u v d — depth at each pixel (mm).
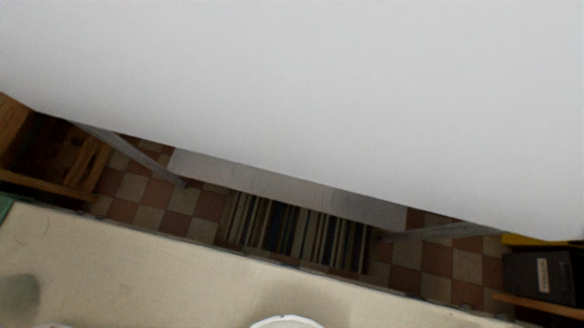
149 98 369
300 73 232
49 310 449
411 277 1274
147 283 463
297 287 461
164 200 1395
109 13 224
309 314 447
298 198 1170
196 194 1406
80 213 730
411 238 992
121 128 551
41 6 239
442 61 181
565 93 179
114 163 1463
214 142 477
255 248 1317
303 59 215
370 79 216
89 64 320
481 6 141
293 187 1186
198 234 1339
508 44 157
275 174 1206
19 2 242
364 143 326
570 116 197
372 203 1163
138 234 490
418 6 150
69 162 1395
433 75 194
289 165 489
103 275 467
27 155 1354
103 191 1411
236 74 259
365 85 225
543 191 322
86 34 262
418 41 171
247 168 1215
